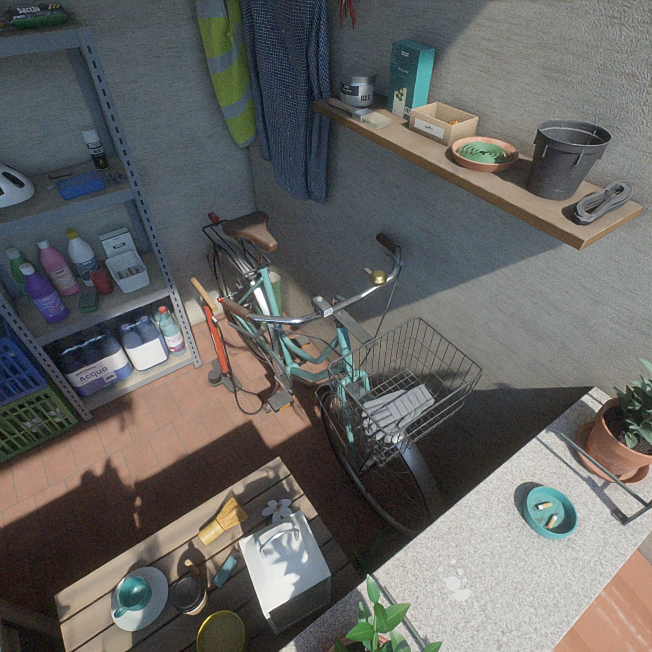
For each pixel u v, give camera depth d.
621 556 0.734
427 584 0.704
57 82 1.467
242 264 1.816
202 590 0.833
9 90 1.406
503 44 0.837
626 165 0.749
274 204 2.051
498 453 1.409
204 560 0.965
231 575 0.942
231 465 1.901
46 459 1.918
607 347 0.925
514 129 0.893
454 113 0.969
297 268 2.146
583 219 0.696
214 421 2.060
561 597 0.691
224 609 0.896
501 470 0.844
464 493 1.705
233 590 0.921
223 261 2.363
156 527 1.714
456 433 1.569
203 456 1.931
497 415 1.331
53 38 1.156
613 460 0.795
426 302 1.389
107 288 1.817
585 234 0.687
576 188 0.751
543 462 0.856
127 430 2.024
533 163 0.757
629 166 0.746
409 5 0.975
